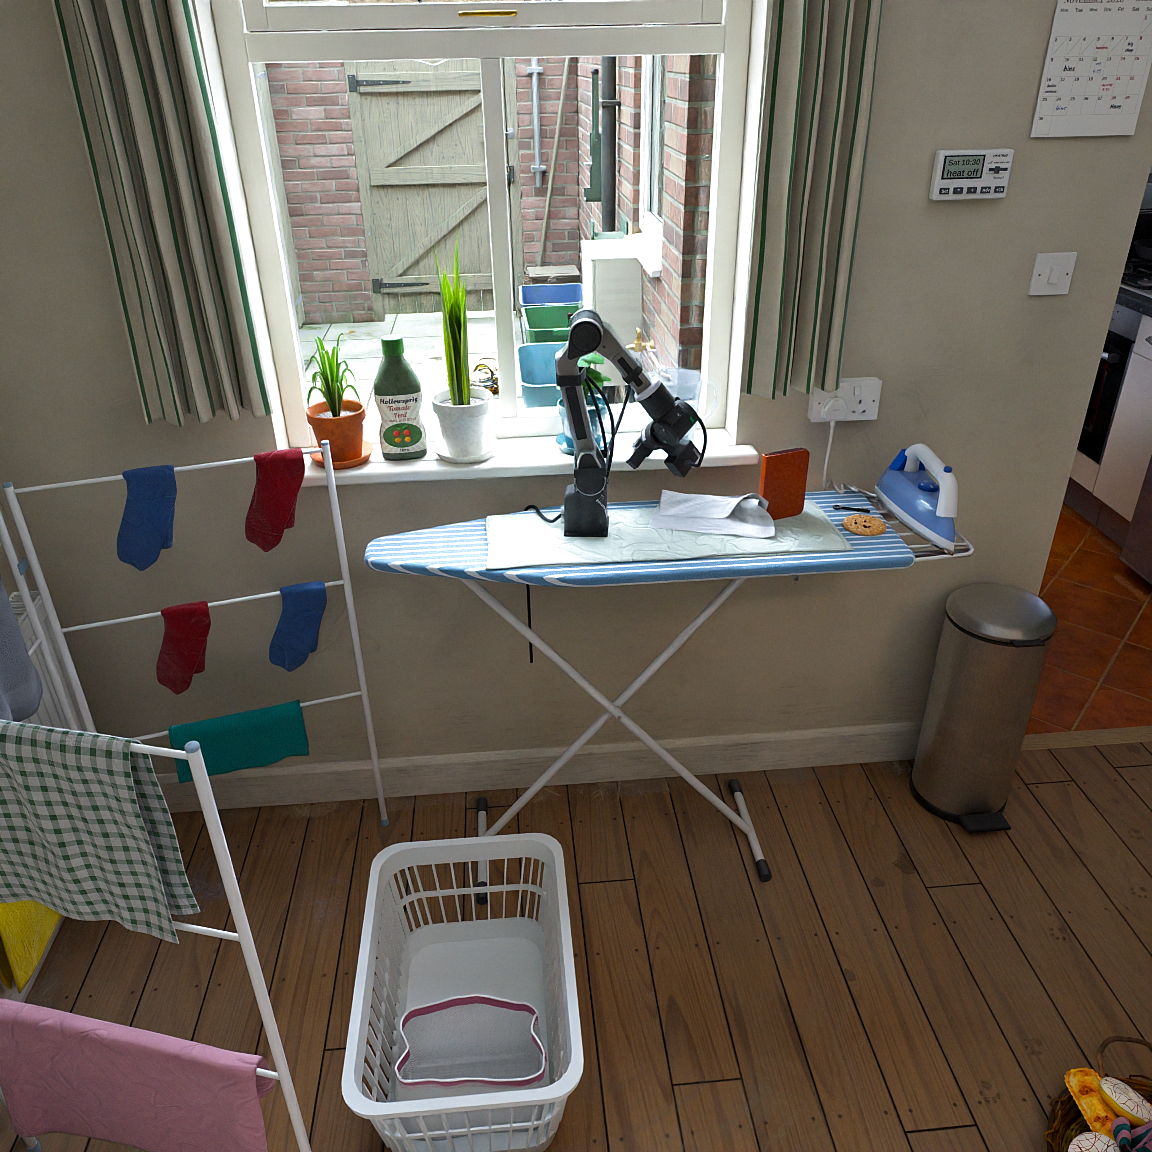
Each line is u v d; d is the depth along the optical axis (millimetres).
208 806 1091
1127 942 2035
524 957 2020
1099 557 3552
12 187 1705
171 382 1753
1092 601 3273
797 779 2505
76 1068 1452
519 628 1955
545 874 1988
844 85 1615
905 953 2020
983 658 2122
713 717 2454
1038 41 1734
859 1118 1711
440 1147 1672
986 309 1977
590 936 2073
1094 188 1874
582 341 1692
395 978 1891
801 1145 1671
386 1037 1781
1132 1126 1617
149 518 1810
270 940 2077
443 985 1963
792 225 1755
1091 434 3668
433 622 2237
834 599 2305
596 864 2256
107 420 1930
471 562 1809
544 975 1964
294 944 2067
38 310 1813
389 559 1825
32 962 1717
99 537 2055
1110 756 2564
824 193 1719
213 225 1692
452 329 1898
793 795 2452
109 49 1546
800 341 1883
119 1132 1519
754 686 2415
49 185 1709
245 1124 1390
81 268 1783
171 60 1559
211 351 1811
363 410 1977
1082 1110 1651
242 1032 1882
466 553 1842
